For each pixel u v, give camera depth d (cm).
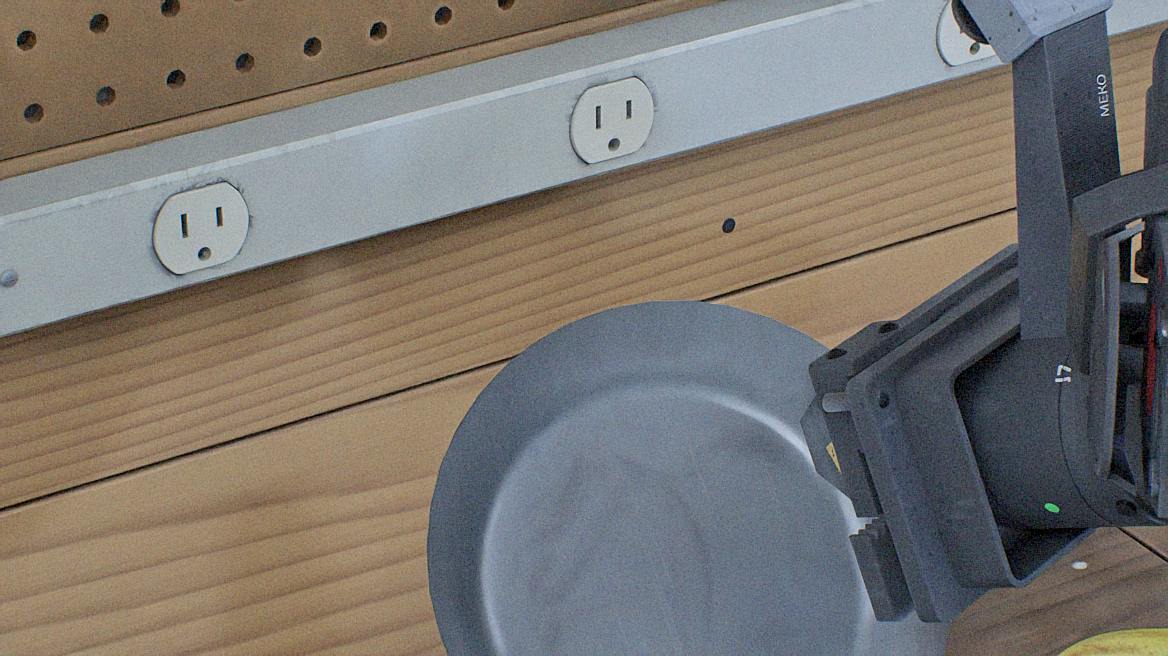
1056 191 83.6
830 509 93.1
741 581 91.9
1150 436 73.9
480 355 119.1
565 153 113.9
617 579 91.3
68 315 105.7
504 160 112.6
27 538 111.7
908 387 84.9
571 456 92.2
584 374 92.0
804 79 118.3
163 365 111.9
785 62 117.6
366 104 110.6
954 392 86.6
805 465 93.4
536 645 90.2
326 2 109.5
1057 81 82.8
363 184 109.9
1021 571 86.2
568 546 91.3
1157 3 126.3
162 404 112.5
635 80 114.1
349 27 110.4
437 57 112.9
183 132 108.7
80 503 112.3
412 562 121.2
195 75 107.9
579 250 119.6
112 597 114.6
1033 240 84.6
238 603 117.6
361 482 118.5
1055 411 84.0
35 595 112.8
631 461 92.5
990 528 84.8
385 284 115.5
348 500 118.5
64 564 113.0
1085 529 87.6
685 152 120.4
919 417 84.9
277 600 118.5
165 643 116.6
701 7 118.0
